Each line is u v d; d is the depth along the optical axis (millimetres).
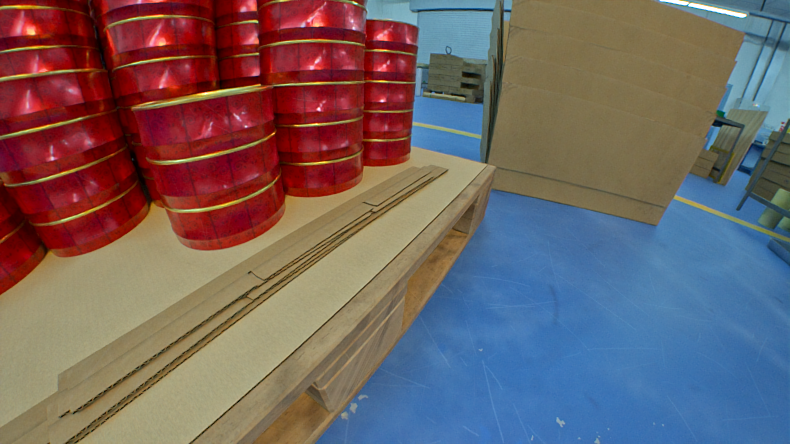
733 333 287
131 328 151
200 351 152
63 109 157
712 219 792
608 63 508
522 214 687
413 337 346
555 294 420
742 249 565
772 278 415
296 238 268
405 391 274
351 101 347
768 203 748
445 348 330
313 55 282
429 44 7601
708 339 288
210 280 218
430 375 294
